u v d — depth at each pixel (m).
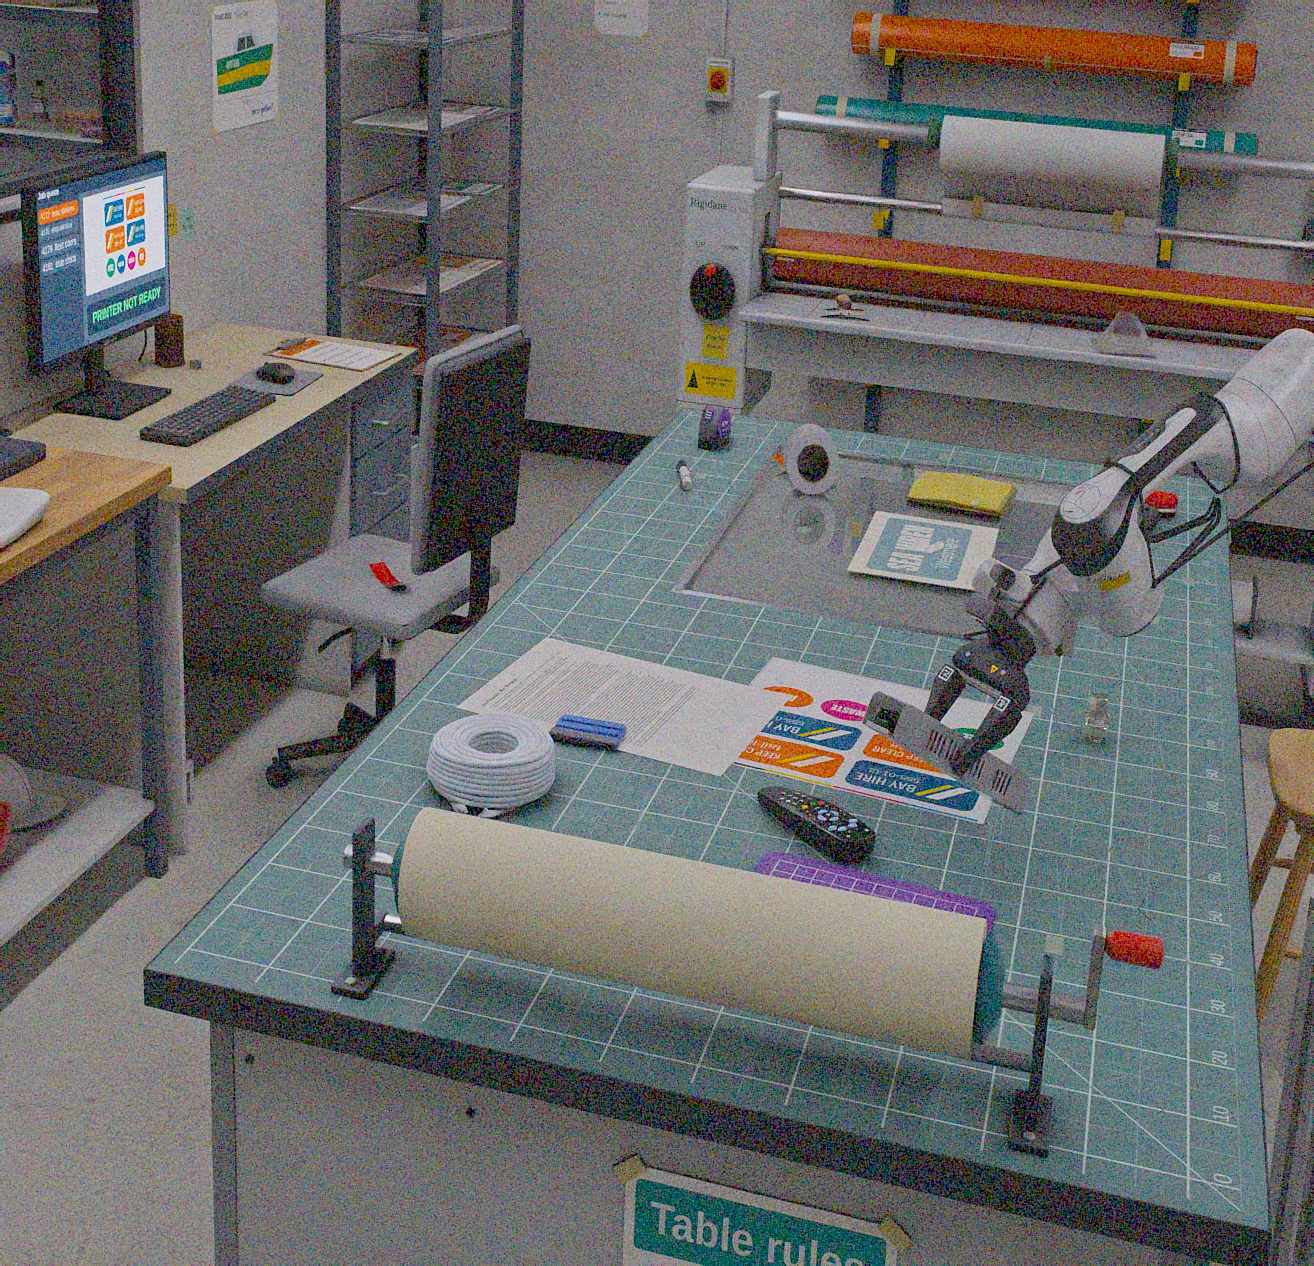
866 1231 1.937
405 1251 2.115
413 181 6.824
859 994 1.842
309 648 5.219
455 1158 2.066
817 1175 1.941
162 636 4.243
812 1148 1.875
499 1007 2.029
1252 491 6.686
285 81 5.828
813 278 5.411
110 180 4.597
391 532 5.355
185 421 4.514
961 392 5.216
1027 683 2.361
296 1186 2.138
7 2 7.188
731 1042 1.992
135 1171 3.339
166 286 4.914
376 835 2.363
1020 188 5.377
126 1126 3.453
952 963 1.823
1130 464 2.298
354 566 4.658
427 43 6.073
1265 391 2.332
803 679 2.885
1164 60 6.268
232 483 5.165
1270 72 6.345
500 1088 1.964
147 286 4.820
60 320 4.448
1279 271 6.486
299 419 4.665
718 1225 1.986
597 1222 2.032
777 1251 1.973
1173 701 2.884
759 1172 1.960
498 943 1.953
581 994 2.060
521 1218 2.059
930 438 6.973
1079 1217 1.809
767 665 2.926
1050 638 2.367
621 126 7.029
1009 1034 2.034
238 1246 2.183
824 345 5.295
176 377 4.958
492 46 7.098
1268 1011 4.011
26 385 4.637
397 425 5.314
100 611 4.275
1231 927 2.268
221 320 5.586
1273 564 6.663
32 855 3.968
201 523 5.223
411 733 2.638
